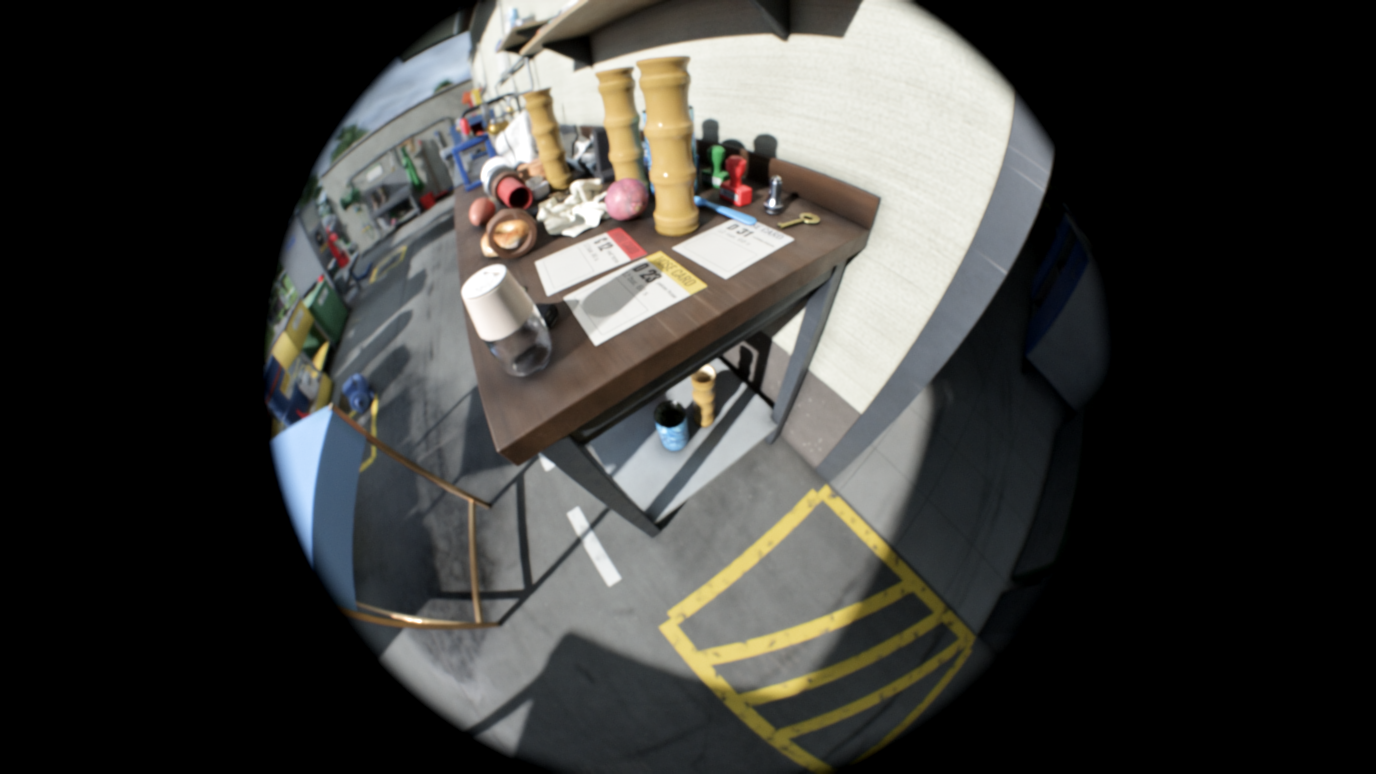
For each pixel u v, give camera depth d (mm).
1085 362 738
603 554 907
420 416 1277
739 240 417
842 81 322
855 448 788
